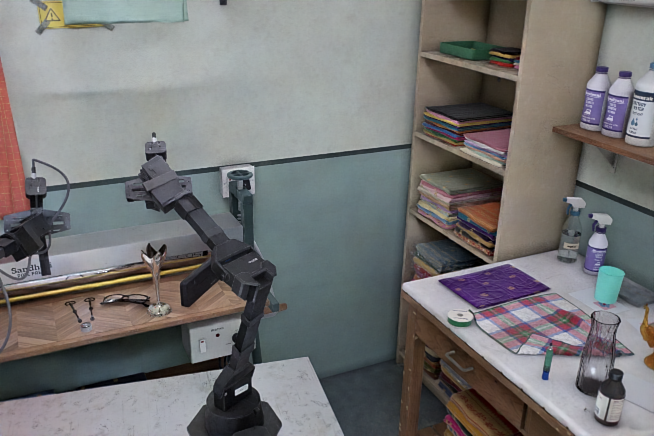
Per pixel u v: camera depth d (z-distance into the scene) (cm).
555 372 168.9
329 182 263.4
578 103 221.3
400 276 297.8
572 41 210.4
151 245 197.1
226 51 226.3
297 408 159.1
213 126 234.0
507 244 231.0
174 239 199.6
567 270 223.7
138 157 226.3
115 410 157.0
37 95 205.4
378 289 294.9
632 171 212.0
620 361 174.0
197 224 134.7
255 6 225.0
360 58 249.5
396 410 279.7
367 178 270.6
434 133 255.6
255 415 146.5
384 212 280.8
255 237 257.7
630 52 206.1
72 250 189.0
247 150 243.0
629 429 149.1
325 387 293.4
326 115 252.0
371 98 257.9
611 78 214.1
